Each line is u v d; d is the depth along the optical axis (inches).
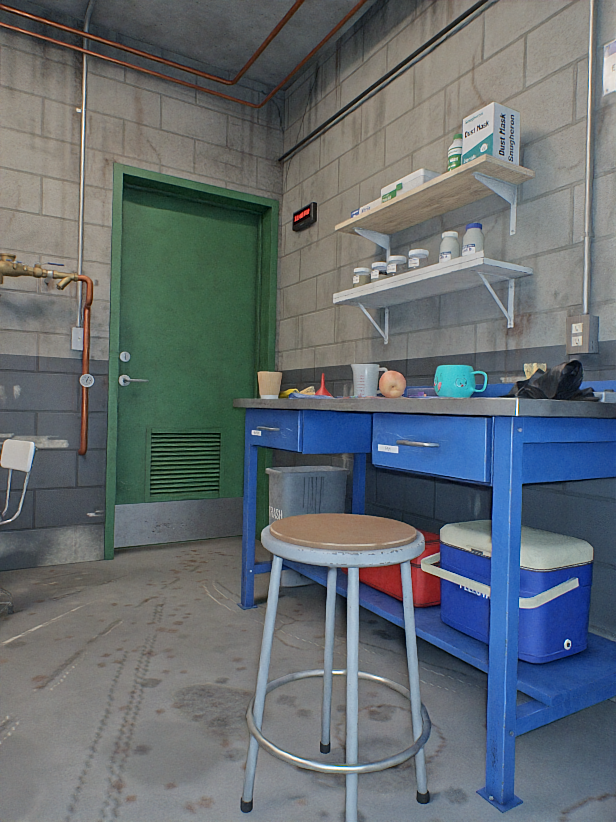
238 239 144.92
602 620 69.01
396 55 105.57
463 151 80.13
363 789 51.06
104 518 122.93
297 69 121.82
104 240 122.06
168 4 113.61
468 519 87.95
